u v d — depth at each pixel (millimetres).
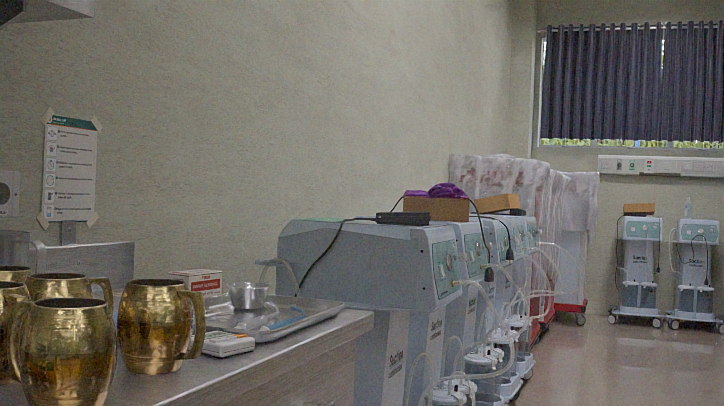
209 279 1432
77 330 647
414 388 2459
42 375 638
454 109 4702
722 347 5507
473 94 5295
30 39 1293
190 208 1822
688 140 6557
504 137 6849
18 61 1269
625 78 6852
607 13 6973
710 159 6582
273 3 2202
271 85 2216
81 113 1430
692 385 4269
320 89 2581
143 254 1645
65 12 1085
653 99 6678
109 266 1489
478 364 3001
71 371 642
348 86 2846
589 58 6864
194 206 1839
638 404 3816
